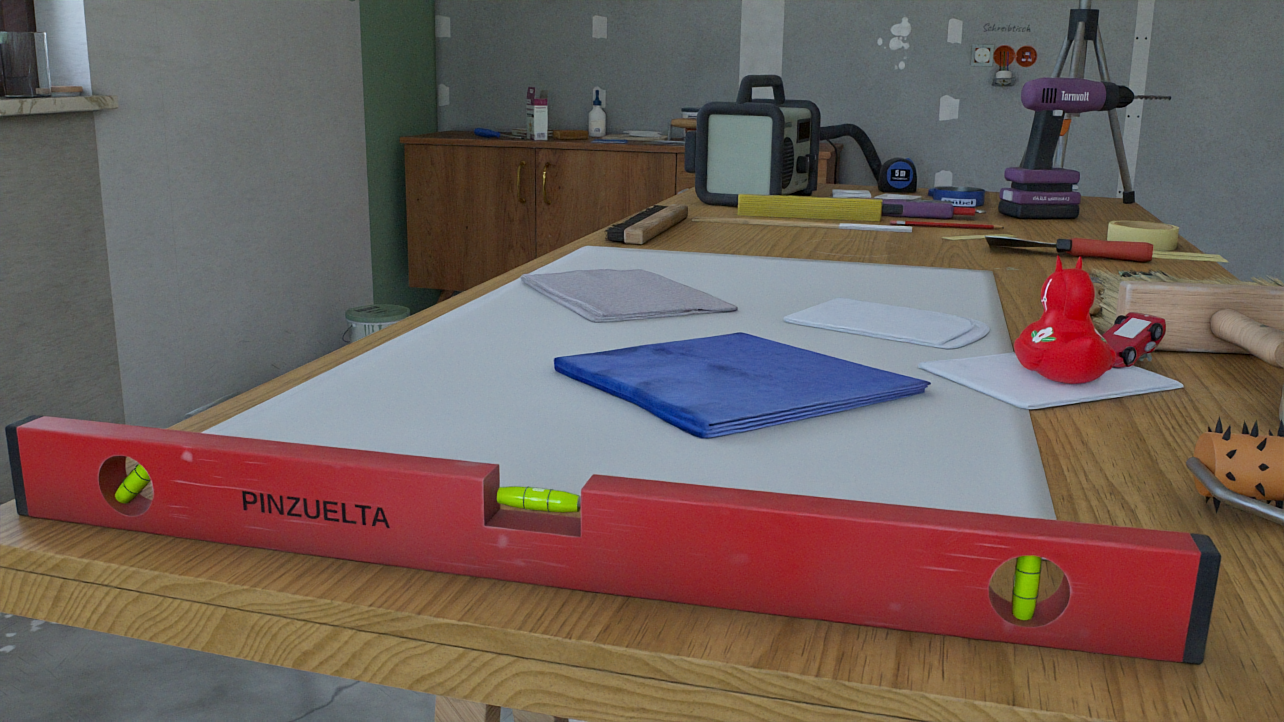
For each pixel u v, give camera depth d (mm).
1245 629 496
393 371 888
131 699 1771
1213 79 3521
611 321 1070
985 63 3696
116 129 2619
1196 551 454
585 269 1335
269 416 772
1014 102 3704
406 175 3922
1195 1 3480
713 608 512
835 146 3599
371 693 1807
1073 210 1864
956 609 484
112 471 590
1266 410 823
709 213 1857
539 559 527
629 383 821
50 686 1800
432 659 505
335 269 3648
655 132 3945
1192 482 676
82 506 586
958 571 480
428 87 4181
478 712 879
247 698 1784
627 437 741
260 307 3257
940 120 3782
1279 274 3608
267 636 528
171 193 2832
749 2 3857
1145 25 3537
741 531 499
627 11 3980
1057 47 3625
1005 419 790
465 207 3891
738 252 1478
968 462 703
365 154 3772
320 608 515
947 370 897
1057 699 440
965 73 3723
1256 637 489
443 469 535
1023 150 3733
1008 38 3660
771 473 680
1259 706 435
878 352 970
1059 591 490
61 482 586
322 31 3446
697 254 1452
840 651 476
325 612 515
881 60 3787
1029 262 1442
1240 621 503
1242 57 3482
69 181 2490
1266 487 609
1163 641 466
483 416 780
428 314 1093
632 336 1013
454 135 3988
